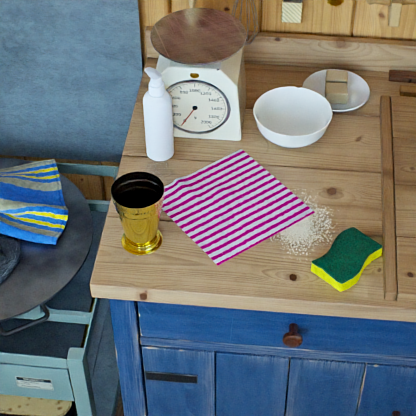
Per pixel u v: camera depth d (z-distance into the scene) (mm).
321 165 1781
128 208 1543
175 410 1891
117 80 2062
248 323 1671
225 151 1810
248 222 1679
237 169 1774
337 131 1846
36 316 1875
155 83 1681
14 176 2033
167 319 1687
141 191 1624
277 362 1742
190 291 1578
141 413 1907
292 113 1858
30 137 2207
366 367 1726
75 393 1864
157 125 1728
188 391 1839
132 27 1960
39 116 2159
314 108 1843
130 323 1702
